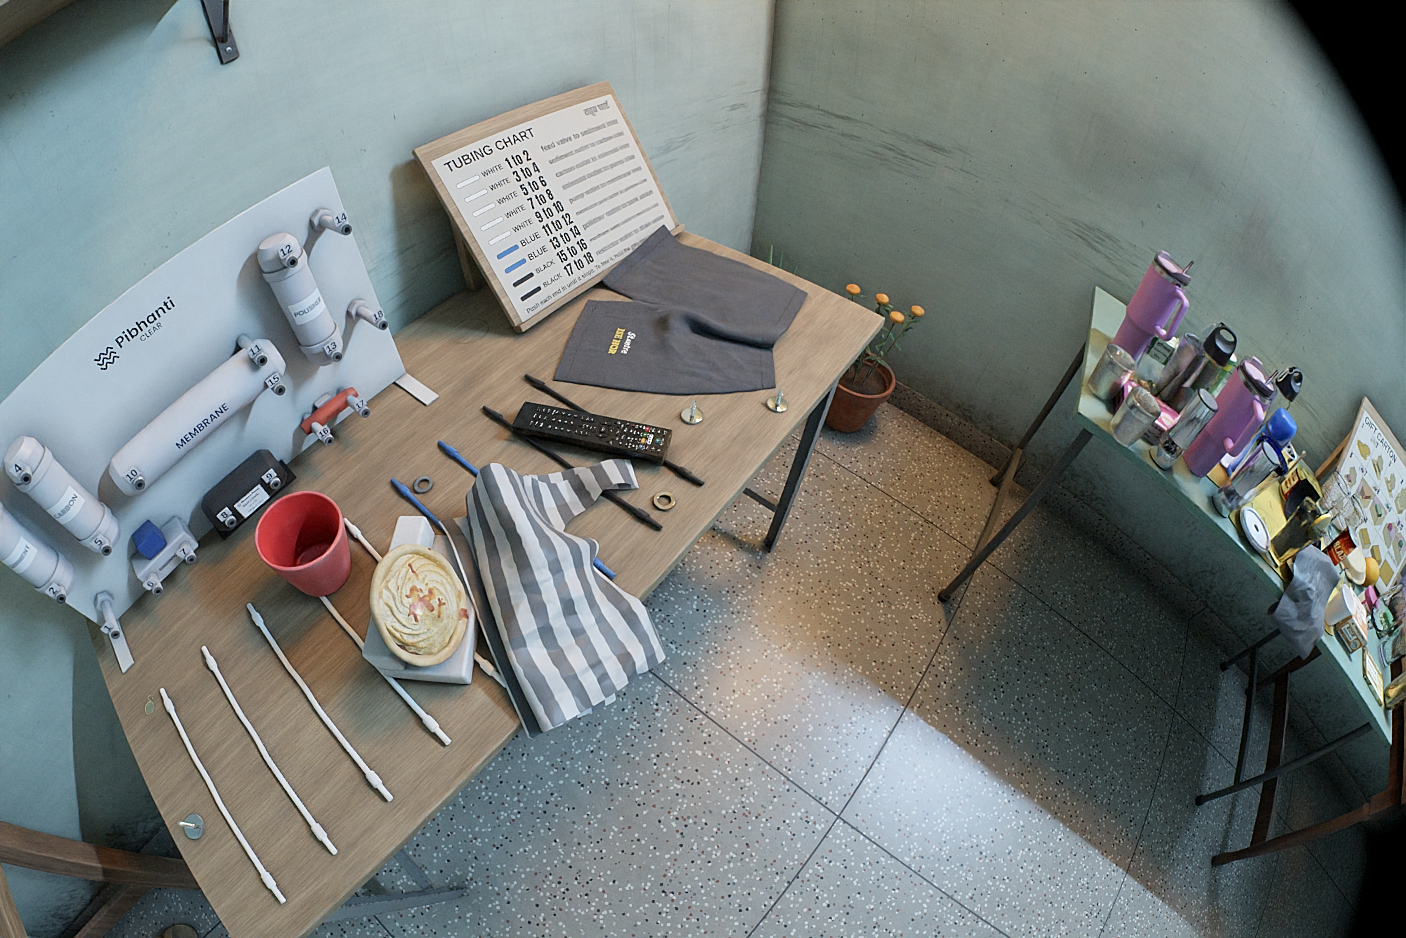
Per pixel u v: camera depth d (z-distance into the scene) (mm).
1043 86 756
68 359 423
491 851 1131
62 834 783
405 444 764
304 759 529
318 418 728
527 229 838
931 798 1102
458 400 804
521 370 830
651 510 675
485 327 899
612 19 809
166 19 346
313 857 472
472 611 584
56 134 335
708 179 1357
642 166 946
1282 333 583
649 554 642
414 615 510
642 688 1324
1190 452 652
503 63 738
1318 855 554
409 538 592
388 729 546
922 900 974
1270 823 616
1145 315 719
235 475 653
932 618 1352
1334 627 425
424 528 604
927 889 986
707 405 765
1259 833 639
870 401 1532
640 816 1158
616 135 898
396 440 770
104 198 437
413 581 521
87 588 568
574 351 839
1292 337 559
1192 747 996
